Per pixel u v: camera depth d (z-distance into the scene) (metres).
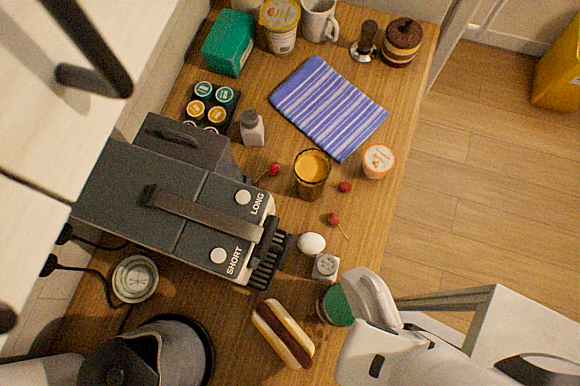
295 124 0.821
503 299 0.679
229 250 0.481
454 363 0.298
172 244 0.487
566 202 1.657
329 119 0.817
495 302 0.678
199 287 0.733
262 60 0.885
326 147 0.798
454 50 1.922
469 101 1.829
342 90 0.837
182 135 0.536
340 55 0.879
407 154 0.802
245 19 0.830
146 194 0.509
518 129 1.773
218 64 0.833
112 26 0.183
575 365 0.303
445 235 1.638
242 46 0.823
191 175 0.514
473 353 0.654
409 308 1.250
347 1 0.950
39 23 0.143
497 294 0.682
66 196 0.188
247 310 0.716
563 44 1.617
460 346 1.365
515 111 1.802
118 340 0.501
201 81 0.839
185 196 0.506
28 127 0.153
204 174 0.514
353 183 0.782
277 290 0.725
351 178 0.786
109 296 0.731
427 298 1.055
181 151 0.561
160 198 0.494
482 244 1.619
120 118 0.718
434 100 1.840
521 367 0.280
